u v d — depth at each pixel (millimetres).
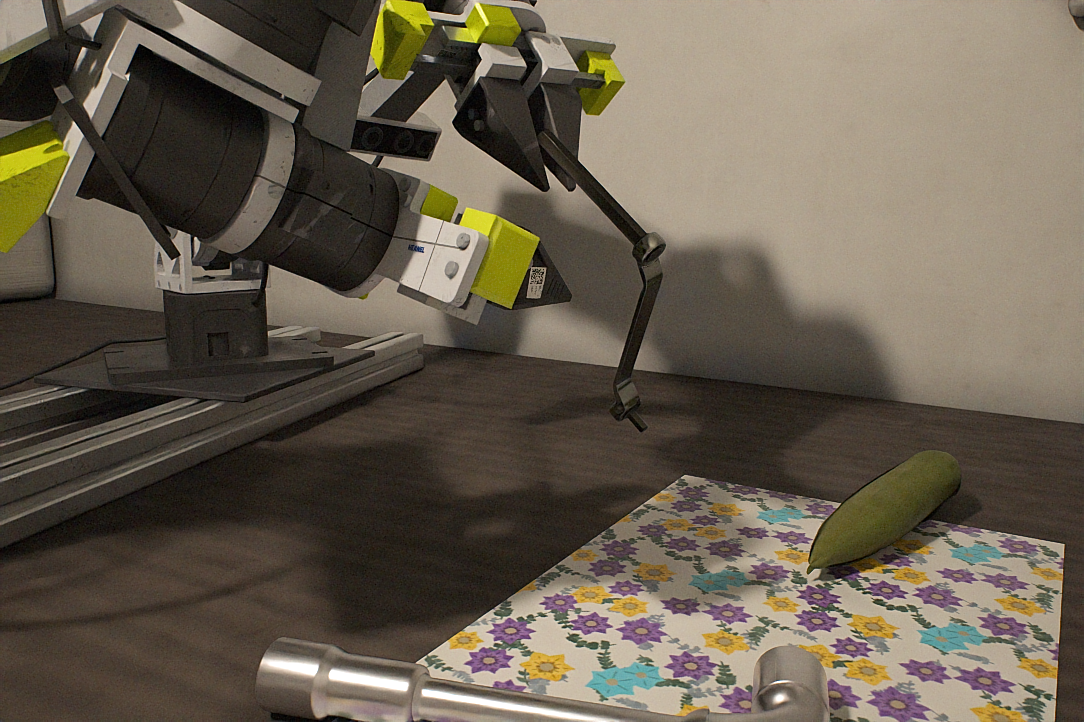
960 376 843
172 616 418
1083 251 776
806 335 913
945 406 854
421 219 341
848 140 863
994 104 794
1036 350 806
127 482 579
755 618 419
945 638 402
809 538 517
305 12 297
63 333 1224
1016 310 810
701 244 958
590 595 441
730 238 940
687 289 974
